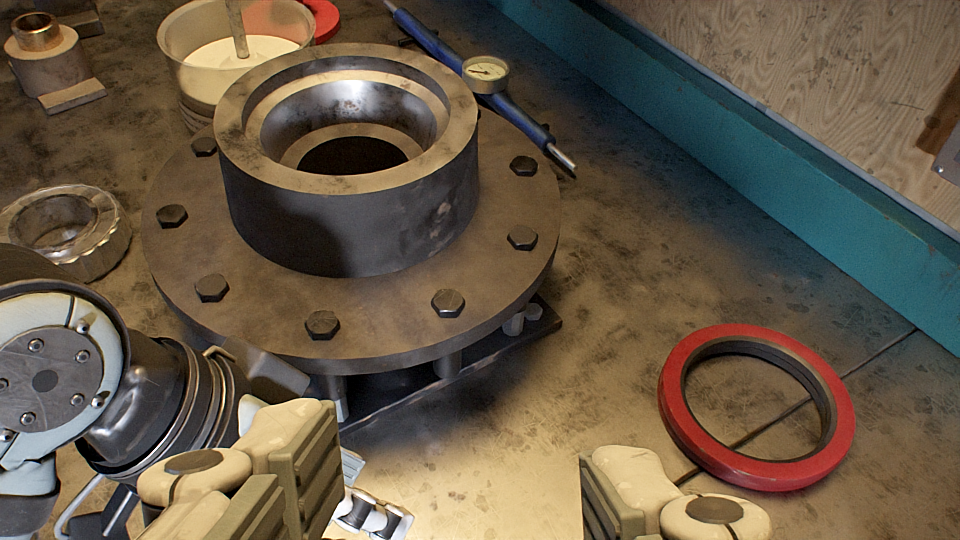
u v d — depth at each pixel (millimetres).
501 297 547
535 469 587
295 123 611
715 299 714
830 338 685
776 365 663
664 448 603
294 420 120
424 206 528
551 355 663
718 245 764
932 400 642
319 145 623
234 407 328
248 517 90
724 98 801
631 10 865
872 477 591
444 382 631
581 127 894
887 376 658
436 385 627
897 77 630
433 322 529
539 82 957
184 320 542
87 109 889
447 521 556
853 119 679
